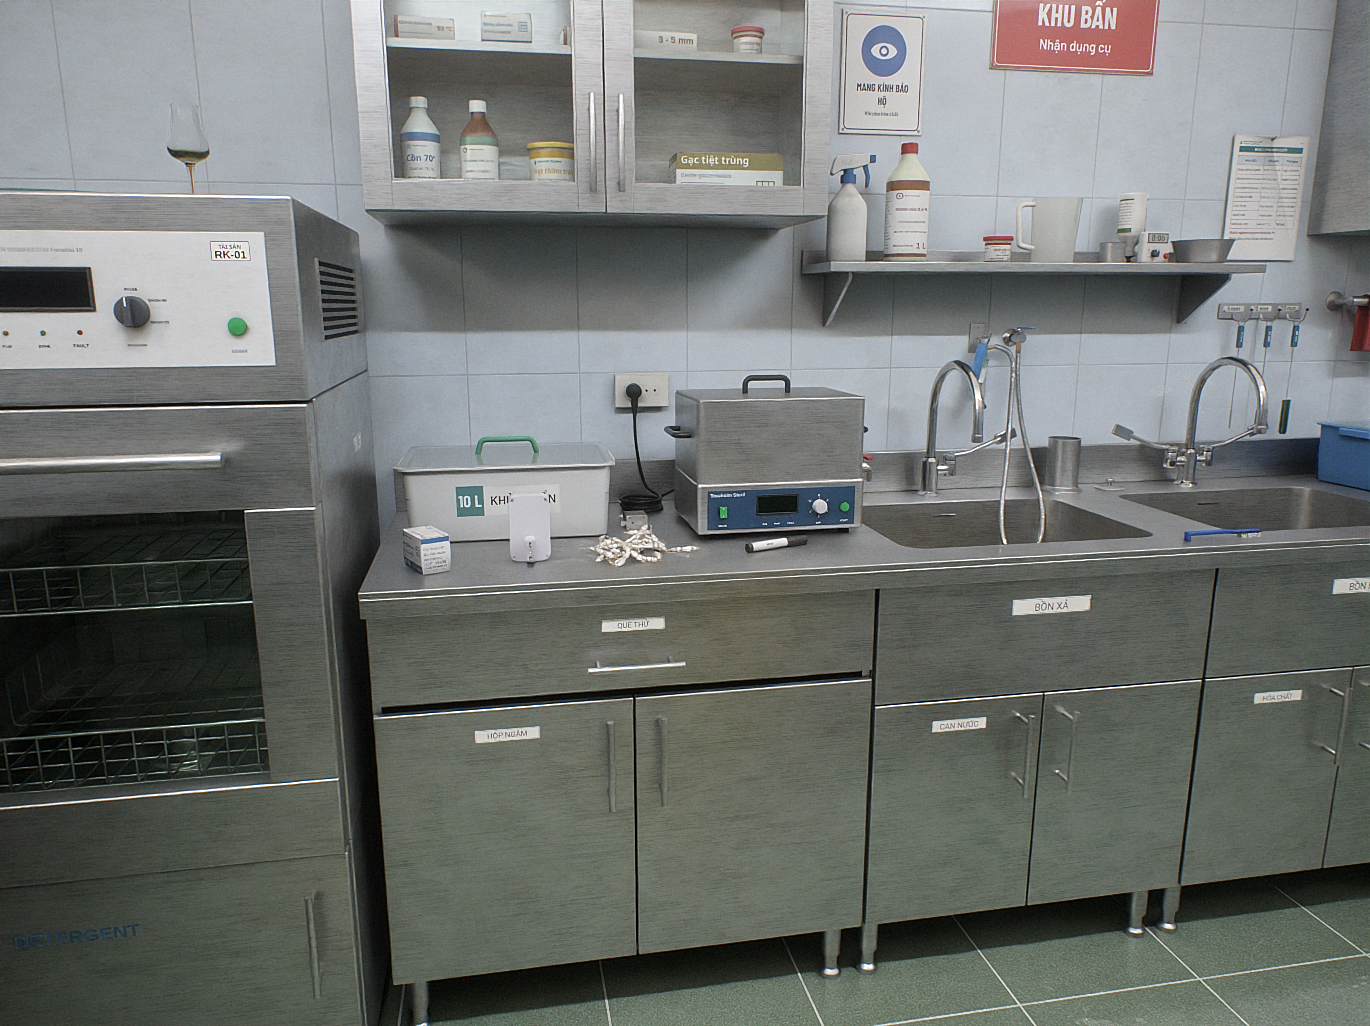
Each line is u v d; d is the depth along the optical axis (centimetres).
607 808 172.9
